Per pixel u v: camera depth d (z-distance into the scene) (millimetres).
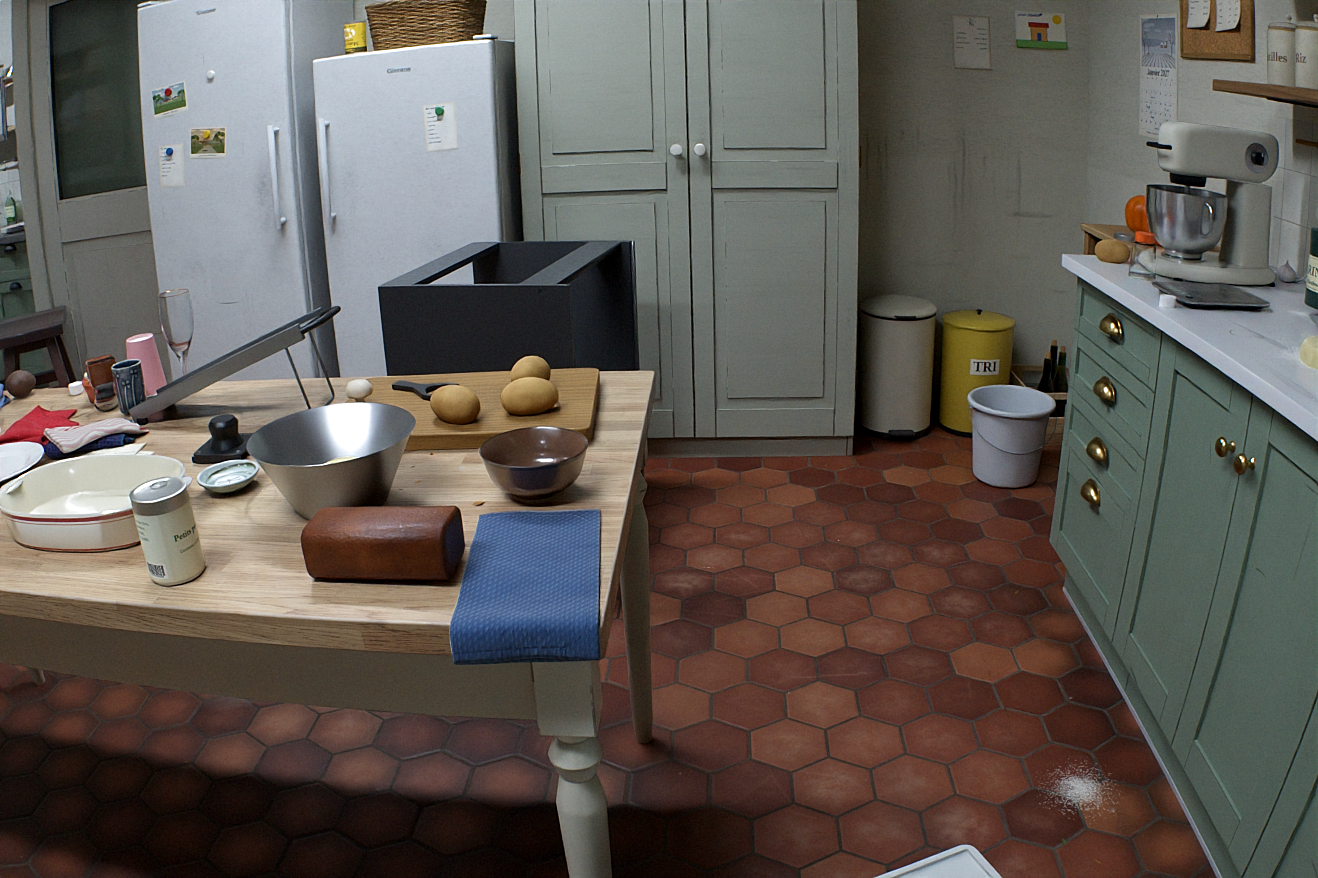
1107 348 1990
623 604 1841
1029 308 3656
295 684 1043
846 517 2936
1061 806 1680
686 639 2332
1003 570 2581
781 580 2590
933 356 3499
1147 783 1704
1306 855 1070
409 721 2017
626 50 2918
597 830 1084
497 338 2281
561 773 1053
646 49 2915
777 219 3095
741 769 1867
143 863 1512
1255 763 1273
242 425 1530
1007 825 1650
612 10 2873
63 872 1442
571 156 3050
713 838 1680
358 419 1296
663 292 3199
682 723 2018
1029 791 1734
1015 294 3639
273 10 2696
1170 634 1655
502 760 1900
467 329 2289
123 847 1543
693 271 3162
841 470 3275
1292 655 1201
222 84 2782
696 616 2431
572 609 970
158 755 1832
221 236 2965
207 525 1168
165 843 1575
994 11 3257
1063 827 1623
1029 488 3080
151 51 2736
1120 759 1787
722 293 3193
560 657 946
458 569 1064
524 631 940
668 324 3236
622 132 3013
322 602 991
